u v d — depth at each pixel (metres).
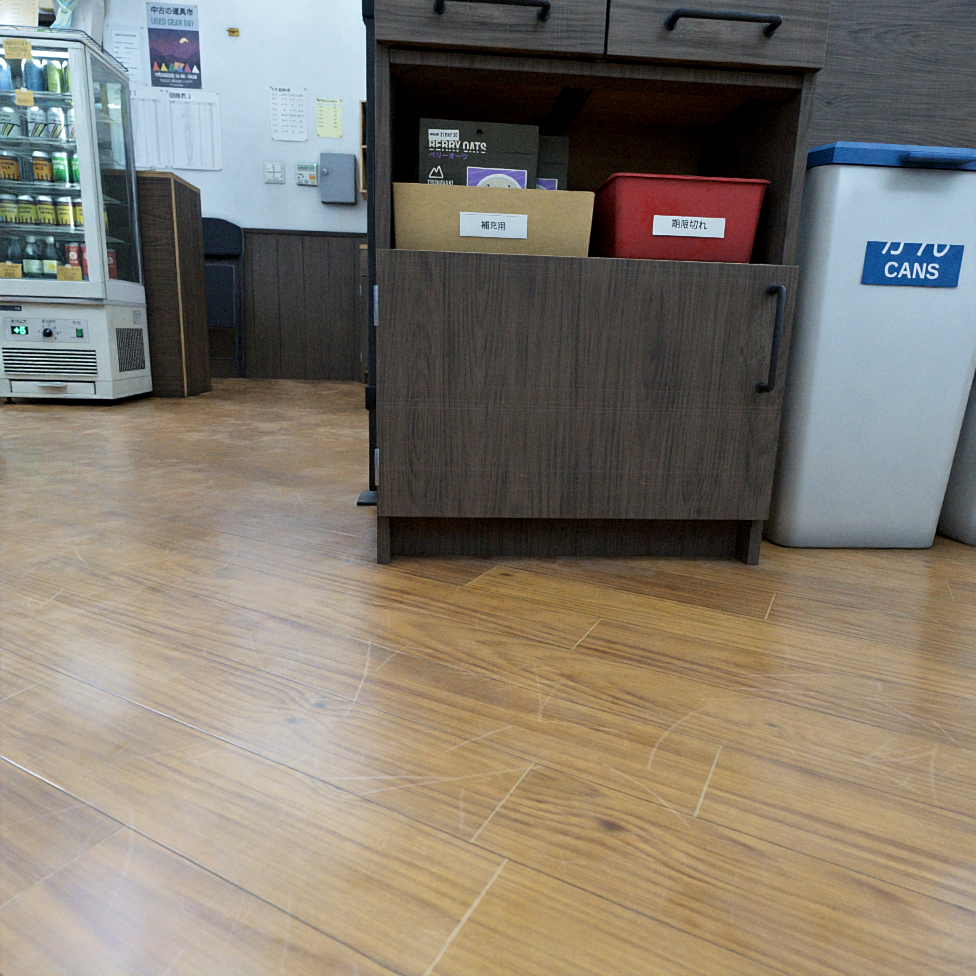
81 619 0.776
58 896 0.403
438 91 1.044
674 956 0.376
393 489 0.951
